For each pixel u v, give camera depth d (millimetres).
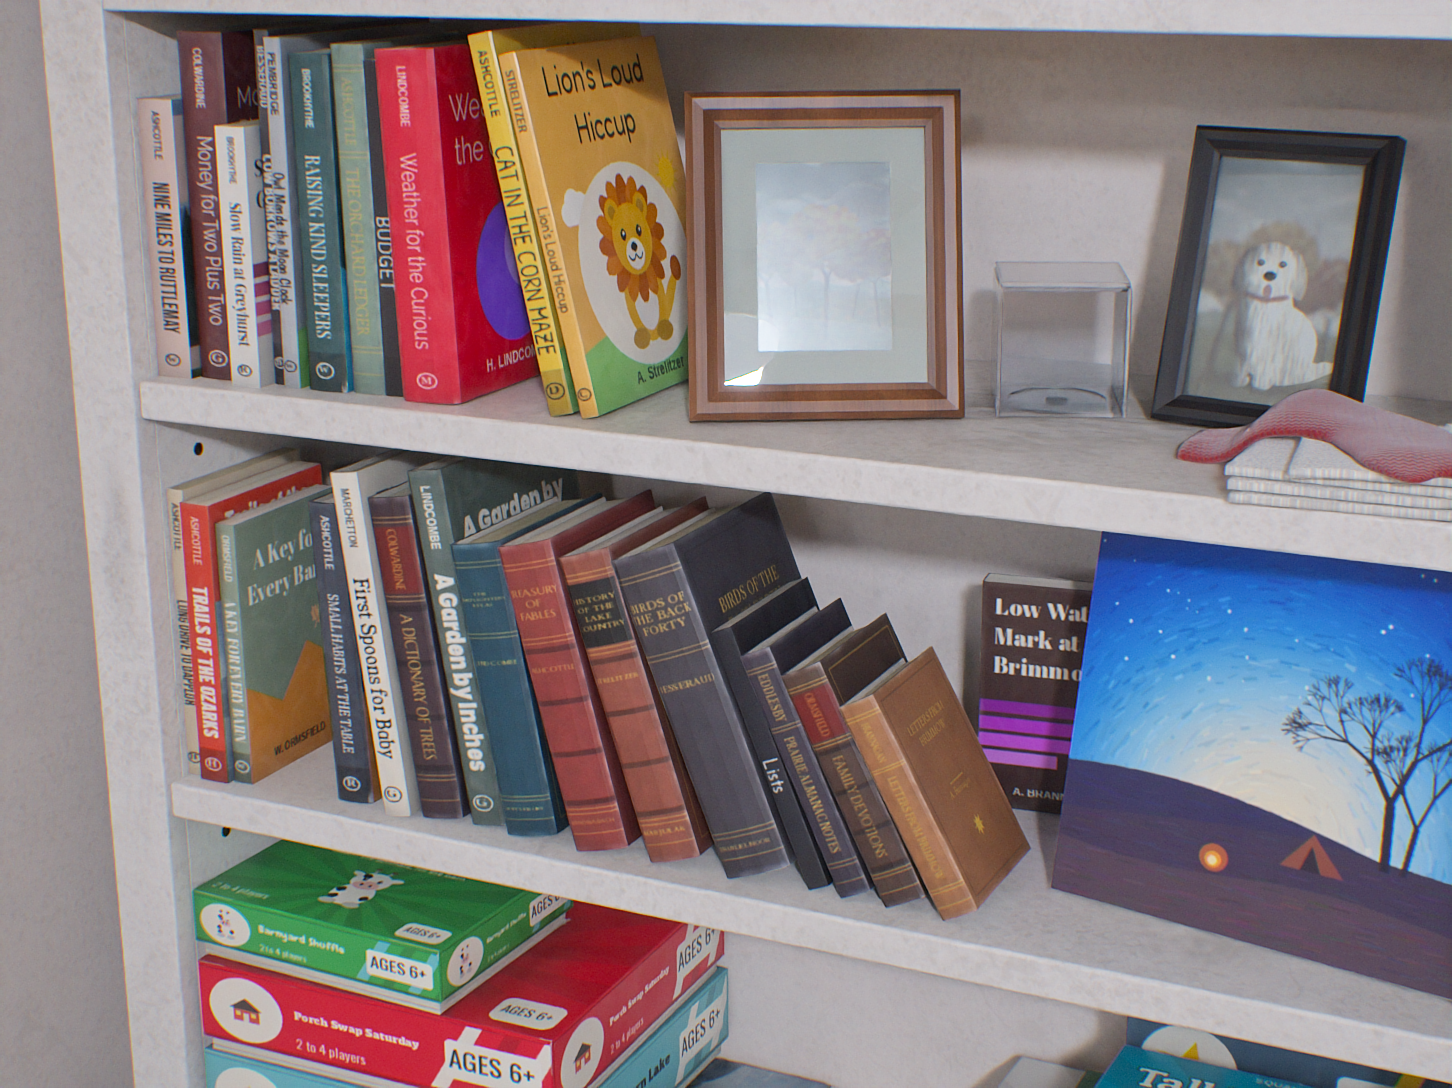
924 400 1313
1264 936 1268
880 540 1566
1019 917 1316
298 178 1381
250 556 1489
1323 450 1156
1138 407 1356
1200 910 1290
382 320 1386
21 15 1546
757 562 1406
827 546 1585
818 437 1287
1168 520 1167
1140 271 1437
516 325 1420
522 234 1318
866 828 1318
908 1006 1652
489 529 1435
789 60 1505
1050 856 1398
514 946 1548
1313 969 1250
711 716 1341
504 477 1457
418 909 1523
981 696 1454
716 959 1680
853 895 1336
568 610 1369
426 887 1557
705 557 1354
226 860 1593
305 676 1559
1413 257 1361
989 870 1328
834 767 1317
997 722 1455
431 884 1561
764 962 1698
